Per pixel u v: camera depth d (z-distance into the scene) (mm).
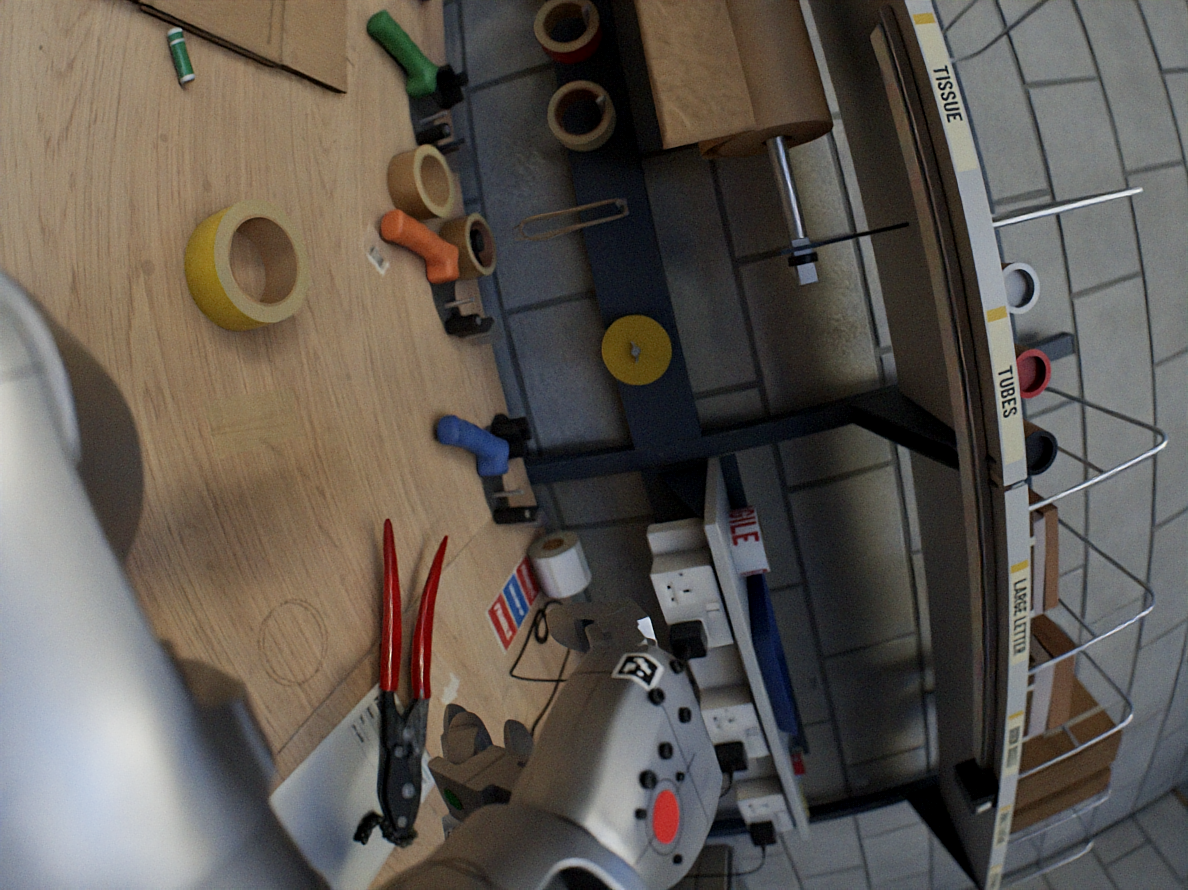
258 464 295
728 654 630
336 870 150
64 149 156
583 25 810
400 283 578
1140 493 887
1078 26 891
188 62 261
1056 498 463
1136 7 897
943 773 763
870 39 592
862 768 877
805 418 809
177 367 240
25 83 120
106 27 181
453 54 878
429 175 668
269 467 306
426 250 606
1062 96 889
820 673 879
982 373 491
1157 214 891
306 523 325
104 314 184
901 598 879
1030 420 885
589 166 808
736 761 546
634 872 68
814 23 884
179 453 222
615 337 744
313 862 140
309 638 273
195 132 282
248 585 240
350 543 369
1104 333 887
